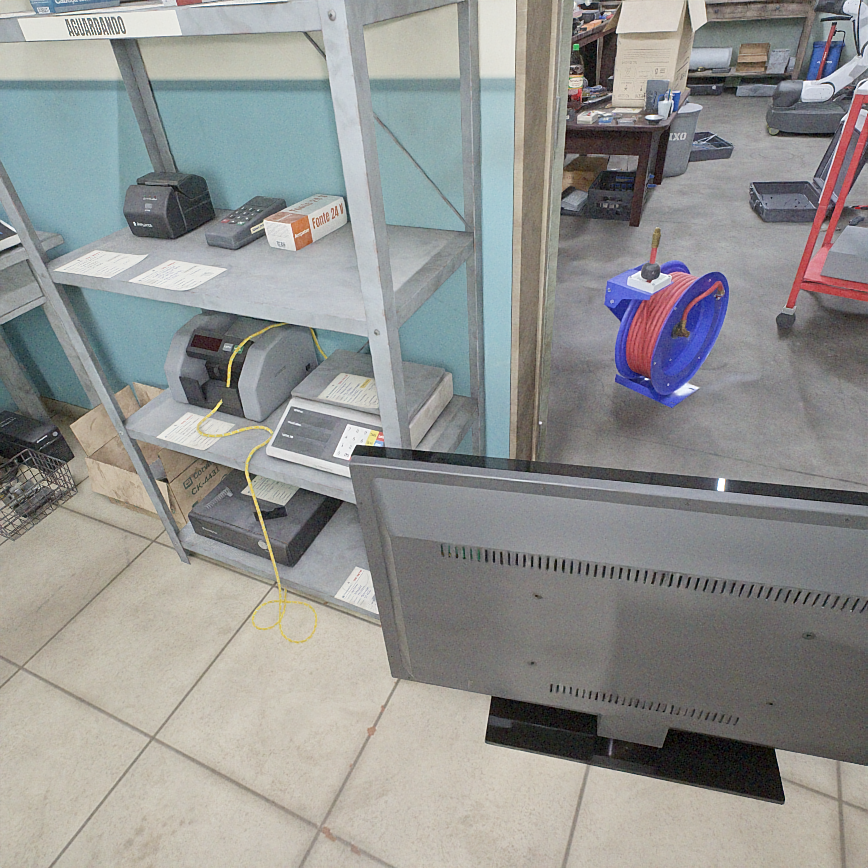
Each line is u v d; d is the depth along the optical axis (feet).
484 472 3.041
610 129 10.630
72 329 4.220
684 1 10.326
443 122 3.625
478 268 3.992
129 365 6.617
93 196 5.286
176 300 3.585
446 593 3.431
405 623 3.717
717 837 3.736
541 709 4.363
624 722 3.882
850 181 8.138
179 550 5.675
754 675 3.255
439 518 3.147
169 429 4.698
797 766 4.016
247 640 5.068
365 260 2.820
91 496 6.646
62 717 4.660
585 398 7.400
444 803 3.990
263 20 2.371
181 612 5.342
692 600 3.003
